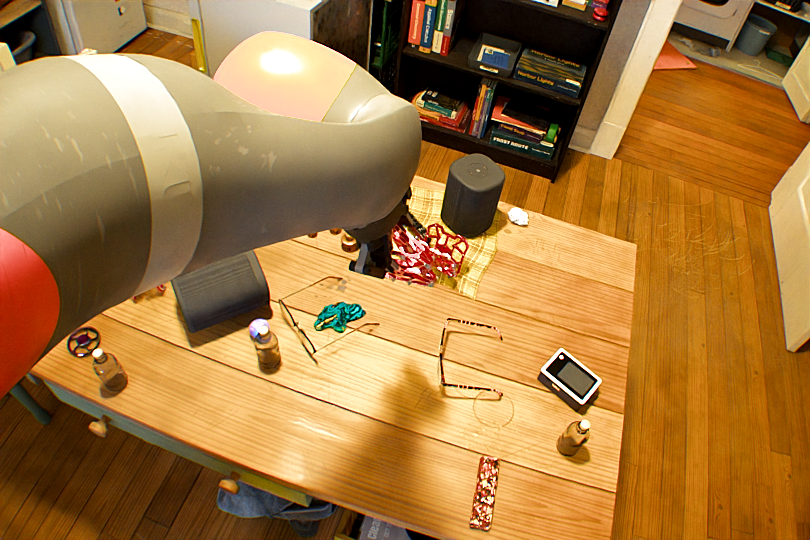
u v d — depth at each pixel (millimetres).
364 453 868
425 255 705
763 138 3208
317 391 925
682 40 3917
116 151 228
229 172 291
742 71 3788
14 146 184
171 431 826
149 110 251
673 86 3415
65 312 205
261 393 902
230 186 293
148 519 1326
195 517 1359
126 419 850
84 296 217
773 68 3952
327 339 996
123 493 1354
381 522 1409
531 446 926
